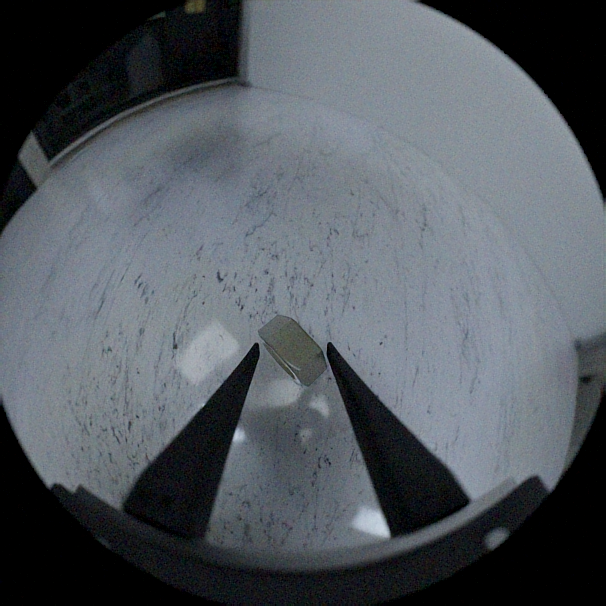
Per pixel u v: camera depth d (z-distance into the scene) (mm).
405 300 199
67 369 113
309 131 344
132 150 275
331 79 399
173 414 127
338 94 434
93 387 116
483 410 157
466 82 186
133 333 147
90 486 66
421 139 395
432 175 353
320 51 324
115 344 139
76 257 163
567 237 204
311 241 212
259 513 102
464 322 201
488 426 148
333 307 185
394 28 162
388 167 320
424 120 347
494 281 245
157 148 276
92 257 168
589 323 191
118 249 178
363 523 102
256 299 178
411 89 297
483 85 161
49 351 111
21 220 164
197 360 149
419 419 150
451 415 153
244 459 122
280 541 89
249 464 121
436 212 284
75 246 169
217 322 165
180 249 188
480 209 346
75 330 131
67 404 98
